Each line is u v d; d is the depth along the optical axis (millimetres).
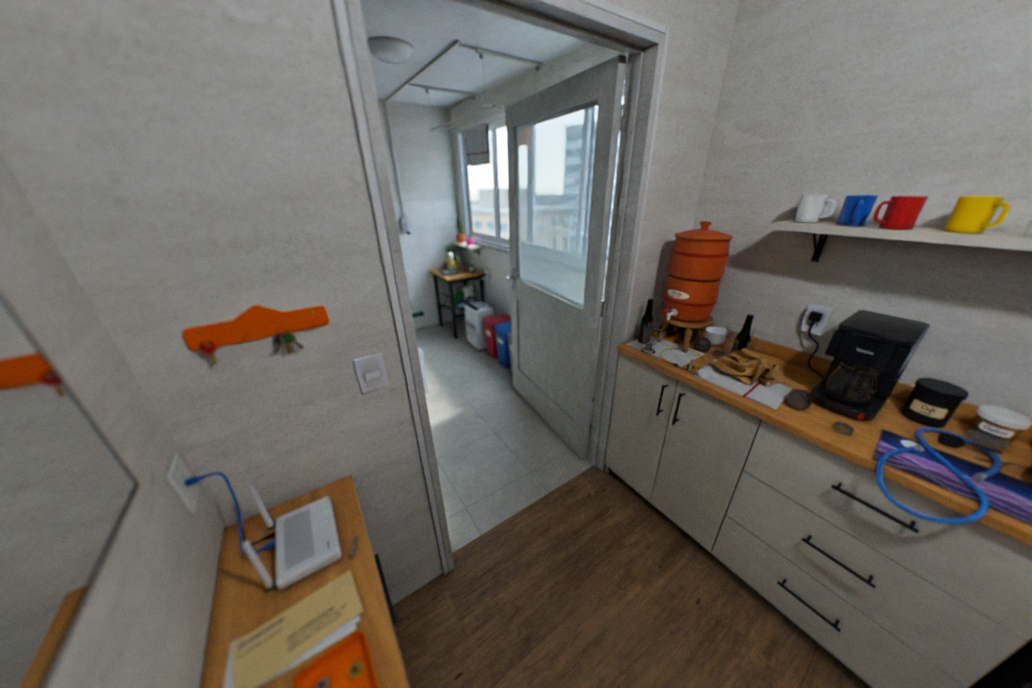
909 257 1129
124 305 657
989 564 825
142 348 694
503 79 2574
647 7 1098
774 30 1264
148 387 721
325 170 764
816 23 1169
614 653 1259
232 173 679
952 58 965
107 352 635
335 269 846
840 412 1137
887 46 1055
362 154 786
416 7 1537
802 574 1208
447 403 2728
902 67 1042
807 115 1248
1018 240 832
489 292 3790
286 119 697
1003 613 827
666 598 1426
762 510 1272
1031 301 959
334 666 625
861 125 1143
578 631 1323
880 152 1123
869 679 1114
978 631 871
